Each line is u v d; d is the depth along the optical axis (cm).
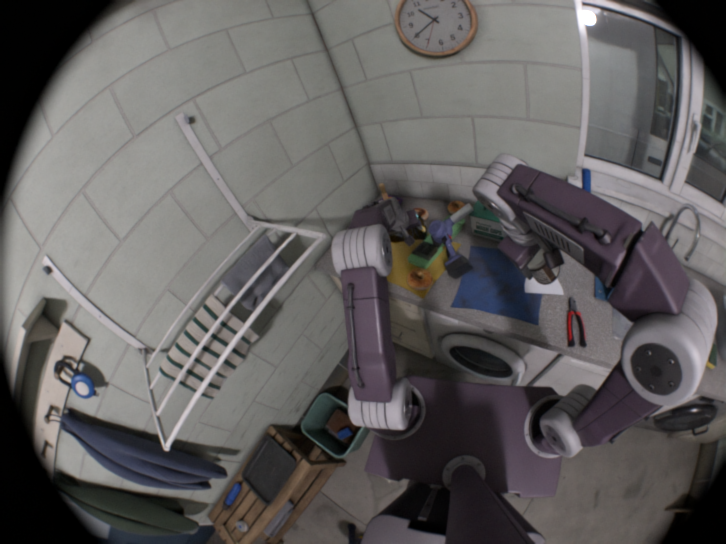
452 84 66.4
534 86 50.3
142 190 41.1
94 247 30.9
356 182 118.9
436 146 93.6
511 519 7.4
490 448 36.9
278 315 100.0
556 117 54.1
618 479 53.3
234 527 61.9
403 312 106.4
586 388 27.0
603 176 61.7
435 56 59.4
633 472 49.4
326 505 101.8
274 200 83.6
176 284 58.5
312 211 101.4
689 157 24.2
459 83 64.7
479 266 82.6
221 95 49.9
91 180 24.9
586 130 55.7
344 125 99.1
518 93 55.9
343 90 89.5
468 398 45.6
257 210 78.8
